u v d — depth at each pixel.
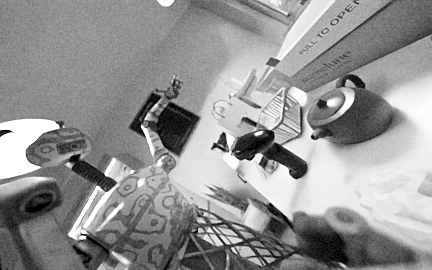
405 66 0.151
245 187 1.363
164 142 1.391
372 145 0.147
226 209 1.320
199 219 1.200
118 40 1.085
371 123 0.138
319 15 0.183
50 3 0.630
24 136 0.448
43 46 0.688
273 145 0.219
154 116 0.574
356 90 0.150
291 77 0.327
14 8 0.538
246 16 1.526
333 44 0.206
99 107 1.246
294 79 0.328
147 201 0.309
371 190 0.102
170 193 0.368
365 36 0.174
